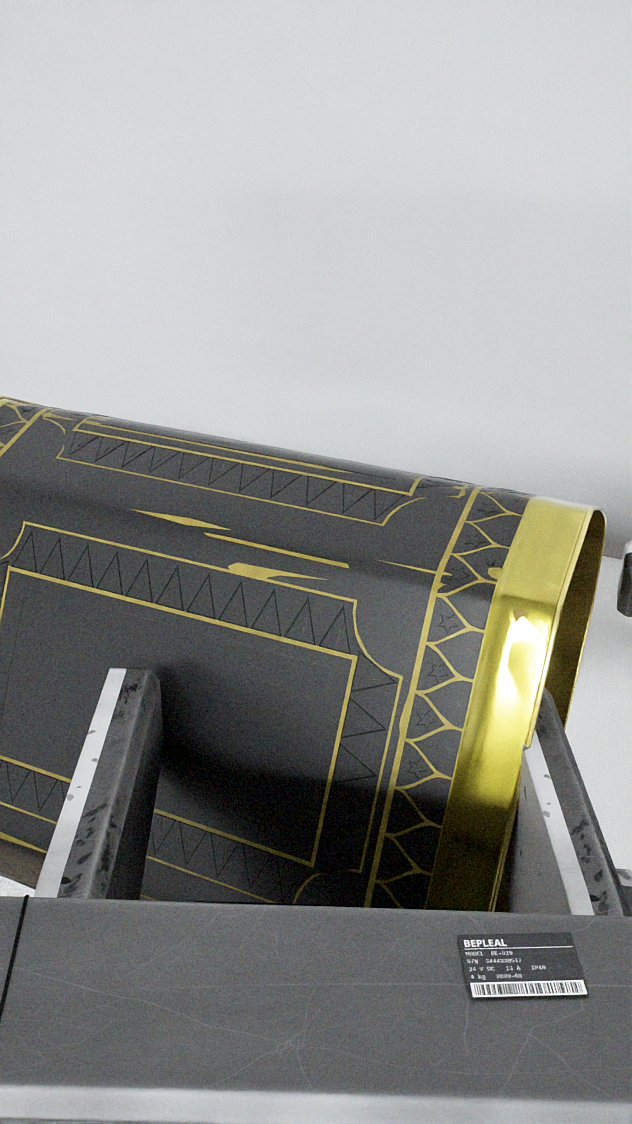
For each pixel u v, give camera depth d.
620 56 0.350
